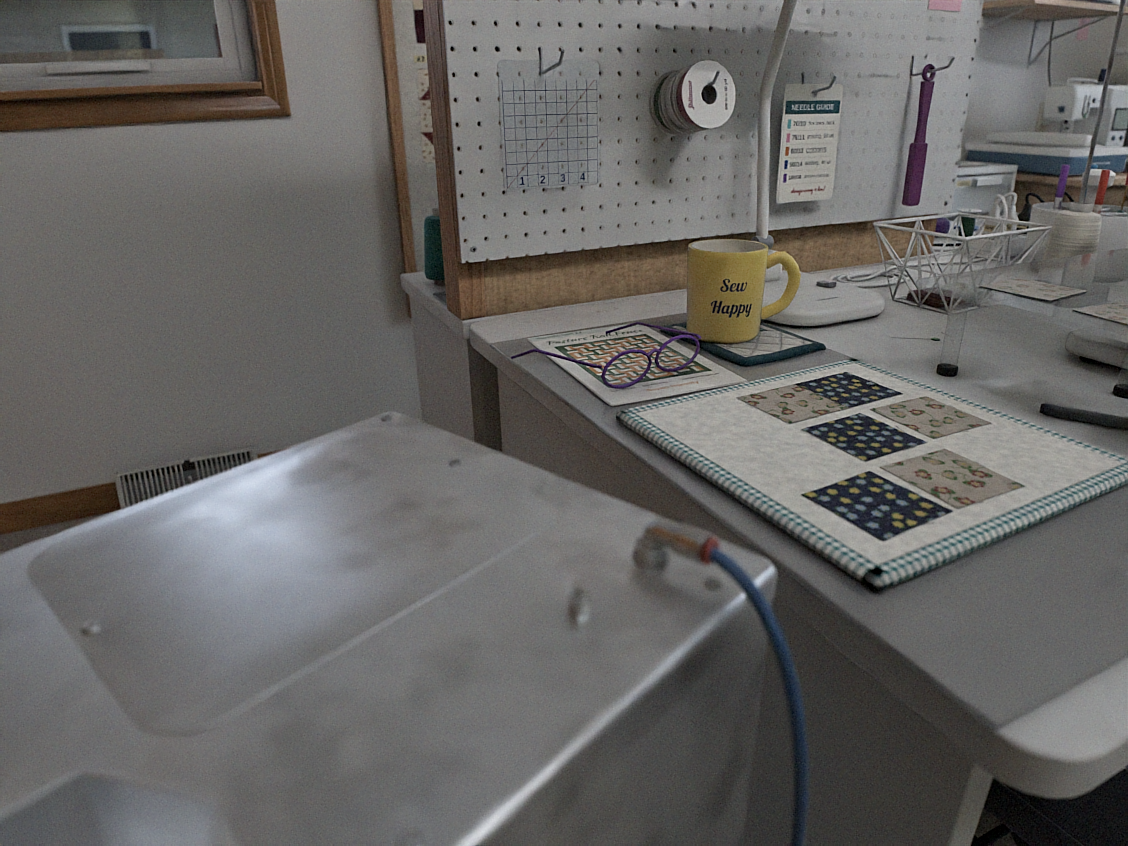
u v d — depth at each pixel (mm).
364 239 2031
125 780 161
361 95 1898
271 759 190
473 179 837
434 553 277
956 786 370
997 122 2905
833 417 581
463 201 841
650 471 544
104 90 1624
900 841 415
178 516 306
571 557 274
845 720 441
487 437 992
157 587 260
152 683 215
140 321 1863
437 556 275
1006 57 2805
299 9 1770
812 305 864
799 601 413
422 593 255
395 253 2081
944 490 469
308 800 179
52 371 1815
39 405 1828
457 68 787
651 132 910
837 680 441
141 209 1777
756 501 464
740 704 277
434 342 1081
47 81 1652
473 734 197
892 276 1077
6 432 1816
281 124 1843
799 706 249
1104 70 2513
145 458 1984
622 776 217
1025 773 301
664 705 224
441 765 188
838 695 443
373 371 2175
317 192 1937
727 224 1006
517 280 930
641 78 879
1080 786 298
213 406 2014
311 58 1819
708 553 250
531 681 215
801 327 859
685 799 260
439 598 253
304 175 1908
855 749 437
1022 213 1224
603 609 245
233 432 2062
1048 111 2522
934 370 716
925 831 395
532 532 289
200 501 317
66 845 165
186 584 261
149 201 1778
